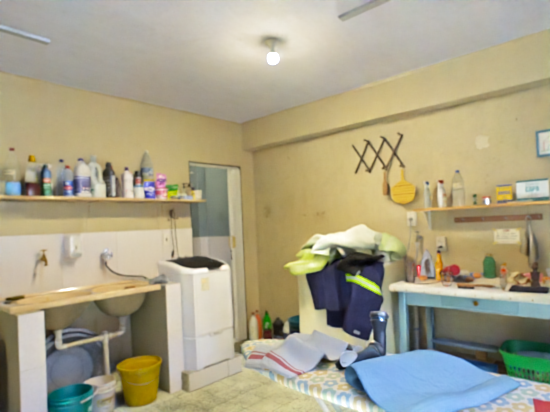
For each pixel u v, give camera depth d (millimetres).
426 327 3360
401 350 2877
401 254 3149
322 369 1167
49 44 2496
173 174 3929
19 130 2945
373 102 3478
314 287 3100
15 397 2422
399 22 2417
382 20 2385
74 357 3090
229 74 3127
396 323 3203
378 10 2265
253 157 4756
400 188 3442
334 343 1286
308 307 3206
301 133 4036
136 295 3071
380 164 3626
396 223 3530
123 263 3495
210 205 5137
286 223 4419
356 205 3806
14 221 2889
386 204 3593
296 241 4326
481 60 2872
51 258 3061
